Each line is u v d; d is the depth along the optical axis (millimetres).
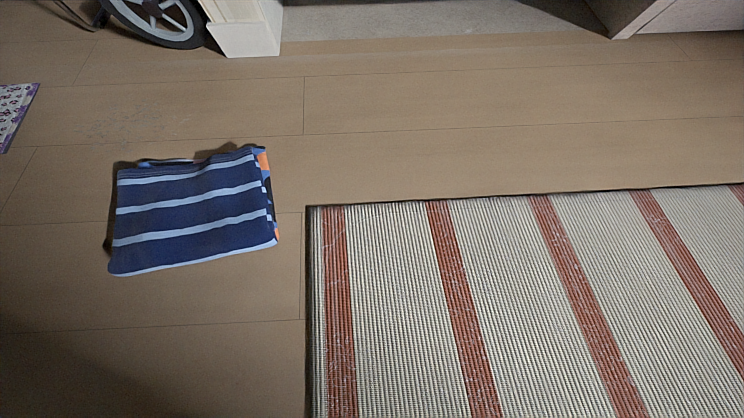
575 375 251
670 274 291
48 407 249
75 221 332
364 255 304
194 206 304
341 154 372
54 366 263
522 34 484
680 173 352
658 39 473
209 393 252
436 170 358
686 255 300
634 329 267
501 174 354
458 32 489
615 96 414
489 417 238
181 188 314
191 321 280
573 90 421
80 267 306
